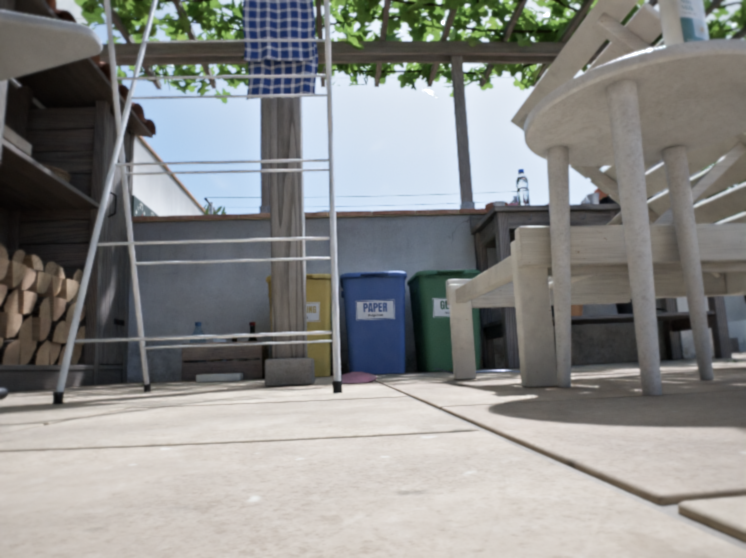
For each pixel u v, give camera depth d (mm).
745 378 913
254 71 1603
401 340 2736
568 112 806
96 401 1065
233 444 387
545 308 966
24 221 2811
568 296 911
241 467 295
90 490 247
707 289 1608
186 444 403
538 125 848
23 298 2108
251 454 339
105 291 2749
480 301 1516
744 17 3445
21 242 2677
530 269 975
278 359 1562
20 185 2329
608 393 716
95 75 2550
